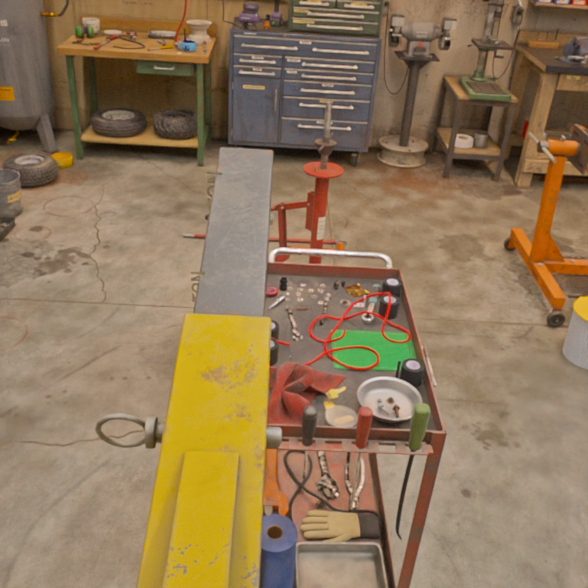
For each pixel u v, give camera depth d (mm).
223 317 497
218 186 624
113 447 2560
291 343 1809
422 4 4999
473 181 5093
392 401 1604
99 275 3609
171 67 4628
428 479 1563
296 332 1845
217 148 5349
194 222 4216
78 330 3179
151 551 367
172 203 4431
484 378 3062
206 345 476
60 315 3273
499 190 4975
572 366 3181
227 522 371
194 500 382
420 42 4889
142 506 2335
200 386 450
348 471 2330
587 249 4239
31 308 3308
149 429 452
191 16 5031
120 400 2785
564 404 2942
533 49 4949
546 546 2298
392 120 5454
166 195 4532
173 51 4622
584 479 2572
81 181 4639
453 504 2429
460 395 2949
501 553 2263
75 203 4340
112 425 2659
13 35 4554
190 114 5035
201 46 4802
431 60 4893
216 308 511
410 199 4731
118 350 3068
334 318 1913
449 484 2508
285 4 4992
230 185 627
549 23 5074
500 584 2162
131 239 3975
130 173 4812
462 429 2766
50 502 2325
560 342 3345
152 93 5327
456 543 2286
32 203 4300
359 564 2030
